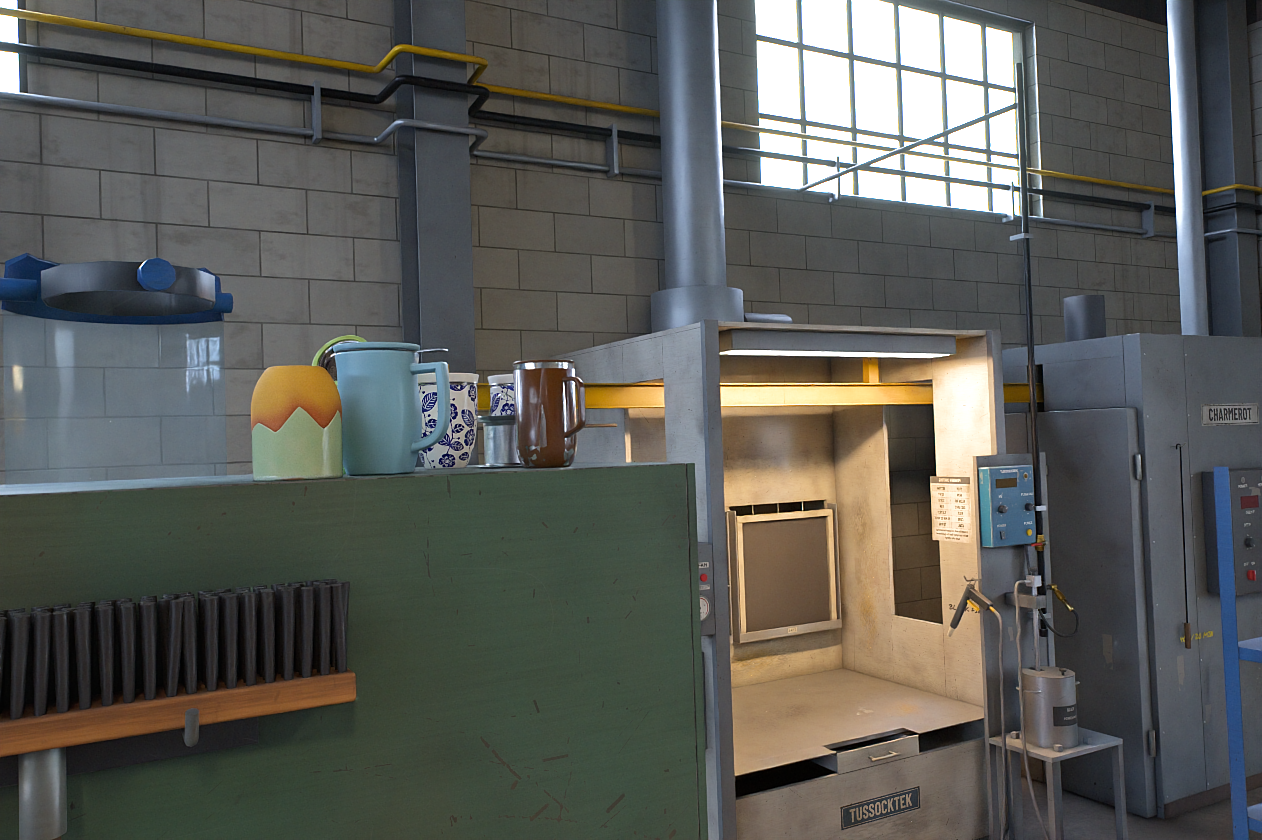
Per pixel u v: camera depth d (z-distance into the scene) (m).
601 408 3.955
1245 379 5.064
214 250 4.194
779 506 5.496
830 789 3.788
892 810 3.934
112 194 4.017
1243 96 7.455
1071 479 4.907
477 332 4.750
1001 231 6.559
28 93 3.891
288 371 0.920
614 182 5.149
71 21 3.911
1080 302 5.618
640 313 5.193
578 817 1.011
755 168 5.597
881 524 4.907
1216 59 7.588
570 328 4.991
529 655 0.992
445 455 1.217
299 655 0.829
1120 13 7.262
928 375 4.612
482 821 0.961
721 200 4.990
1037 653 4.125
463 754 0.954
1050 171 6.726
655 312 4.952
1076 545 4.889
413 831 0.928
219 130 4.224
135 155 4.064
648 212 5.242
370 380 0.994
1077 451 4.875
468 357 4.406
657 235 5.263
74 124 3.962
